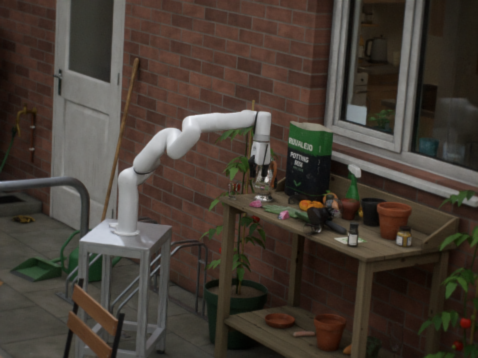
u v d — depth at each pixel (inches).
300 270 251.80
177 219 292.47
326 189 238.38
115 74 310.67
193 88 282.73
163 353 251.50
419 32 228.52
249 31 263.76
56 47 334.89
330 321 232.75
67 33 330.11
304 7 248.24
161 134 233.32
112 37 310.50
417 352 229.35
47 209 346.63
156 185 298.90
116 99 311.23
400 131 233.74
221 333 243.70
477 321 216.42
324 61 249.38
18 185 253.35
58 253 312.93
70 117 331.94
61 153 337.41
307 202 233.23
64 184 259.54
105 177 319.71
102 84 316.44
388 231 216.82
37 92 346.06
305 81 249.79
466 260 217.43
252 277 269.78
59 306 275.01
